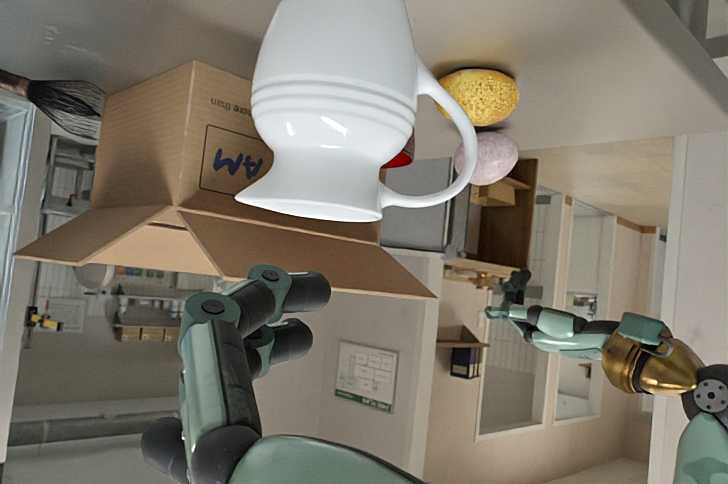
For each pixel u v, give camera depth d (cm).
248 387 12.7
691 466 42.5
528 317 54.6
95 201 68.2
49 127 177.4
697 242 214.3
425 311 296.5
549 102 55.2
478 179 65.9
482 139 64.6
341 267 58.5
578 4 37.0
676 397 47.6
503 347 582.0
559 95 53.1
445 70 50.1
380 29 33.9
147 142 59.4
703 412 42.9
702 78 48.0
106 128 68.4
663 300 219.3
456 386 439.0
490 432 475.9
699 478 41.8
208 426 11.6
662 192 493.1
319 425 341.4
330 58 32.8
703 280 211.5
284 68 33.5
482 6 38.5
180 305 724.5
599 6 36.9
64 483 418.6
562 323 52.6
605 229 636.9
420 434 297.3
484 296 461.0
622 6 36.8
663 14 41.2
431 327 300.4
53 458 467.3
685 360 45.1
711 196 212.8
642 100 52.1
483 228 449.3
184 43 50.4
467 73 48.3
